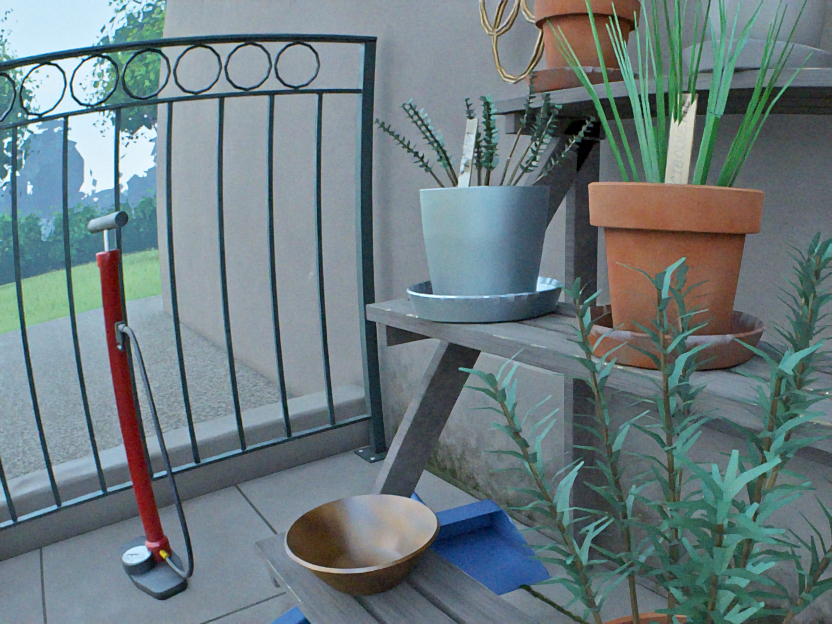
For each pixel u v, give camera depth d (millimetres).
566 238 886
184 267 3062
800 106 614
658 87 435
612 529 1054
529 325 615
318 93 1142
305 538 624
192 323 3099
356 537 673
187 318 3194
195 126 2532
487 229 585
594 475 1052
